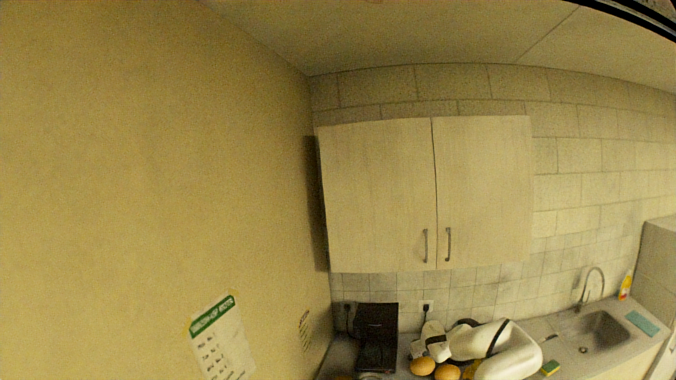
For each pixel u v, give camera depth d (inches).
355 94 51.99
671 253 22.22
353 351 51.86
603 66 29.73
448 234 38.58
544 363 32.08
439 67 46.93
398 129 39.64
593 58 28.12
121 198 13.87
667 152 28.91
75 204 10.23
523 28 26.25
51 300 7.53
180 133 19.78
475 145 36.93
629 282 34.28
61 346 7.18
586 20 17.84
